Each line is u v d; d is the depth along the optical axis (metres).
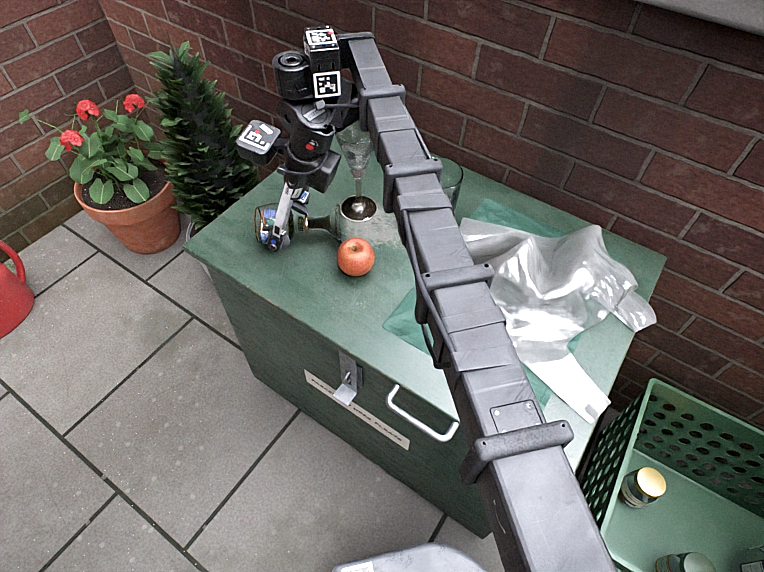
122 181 1.467
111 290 1.509
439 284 0.342
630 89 0.752
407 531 1.123
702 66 0.678
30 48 1.344
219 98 1.116
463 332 0.324
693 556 0.991
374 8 0.917
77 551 1.086
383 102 0.486
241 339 1.133
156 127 1.772
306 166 0.639
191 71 0.993
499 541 0.277
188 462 1.205
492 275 0.348
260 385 1.331
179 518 1.130
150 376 1.340
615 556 0.836
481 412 0.291
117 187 1.451
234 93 1.355
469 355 0.310
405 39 0.923
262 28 1.123
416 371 0.727
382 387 0.818
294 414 1.284
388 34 0.938
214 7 1.169
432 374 0.725
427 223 0.386
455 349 0.317
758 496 1.104
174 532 1.112
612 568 0.242
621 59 0.731
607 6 0.695
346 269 0.802
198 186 1.155
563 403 0.701
